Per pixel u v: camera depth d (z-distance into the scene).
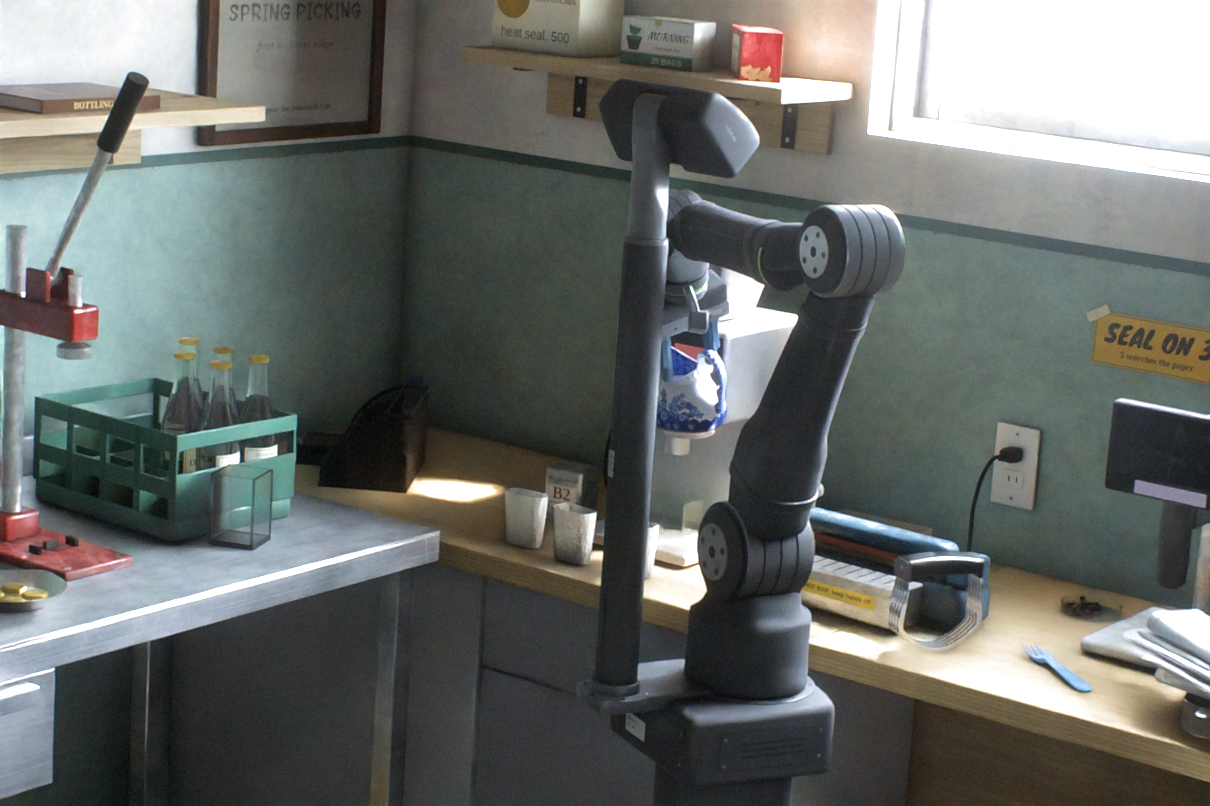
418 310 4.443
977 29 3.870
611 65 3.898
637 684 3.105
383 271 4.411
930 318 3.846
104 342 3.921
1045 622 3.545
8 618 3.158
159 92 3.852
